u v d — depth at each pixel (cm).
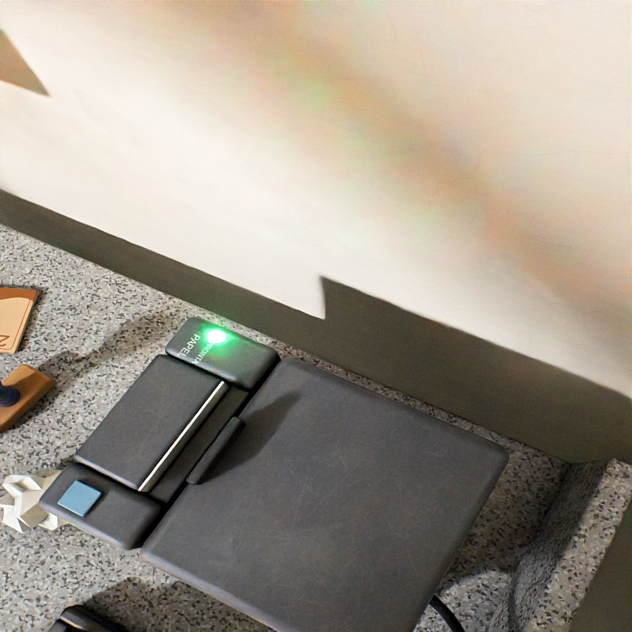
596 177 19.2
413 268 32.2
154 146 32.0
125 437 32.0
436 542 29.4
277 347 47.0
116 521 30.3
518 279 28.1
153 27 22.0
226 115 25.6
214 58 22.1
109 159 36.7
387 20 16.8
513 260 26.6
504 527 41.2
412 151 22.2
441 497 30.2
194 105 26.0
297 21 18.4
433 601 37.1
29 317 48.5
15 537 42.2
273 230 36.0
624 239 21.6
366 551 29.3
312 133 24.0
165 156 32.6
